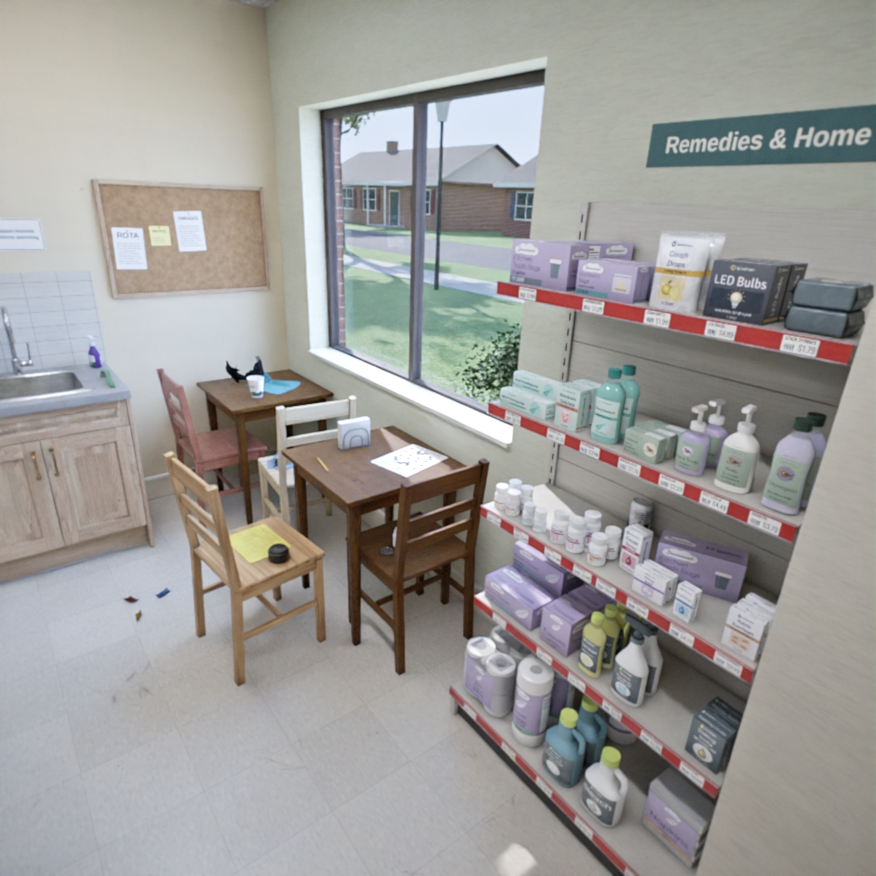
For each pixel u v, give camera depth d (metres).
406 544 2.221
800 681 1.173
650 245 1.664
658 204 1.622
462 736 2.174
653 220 1.642
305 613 2.777
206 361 3.688
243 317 3.740
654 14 1.599
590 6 1.740
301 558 2.406
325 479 2.431
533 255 1.616
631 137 1.719
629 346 1.784
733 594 1.537
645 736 1.611
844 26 1.287
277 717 2.226
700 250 1.264
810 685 1.159
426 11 2.282
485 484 2.359
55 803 1.900
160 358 3.519
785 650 1.183
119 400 2.898
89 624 2.665
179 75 3.129
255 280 3.695
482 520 2.658
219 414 3.849
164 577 3.000
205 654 2.514
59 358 3.209
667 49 1.589
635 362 1.779
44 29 2.761
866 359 0.974
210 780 1.984
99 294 3.225
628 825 1.746
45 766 2.017
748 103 1.461
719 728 1.481
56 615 2.715
